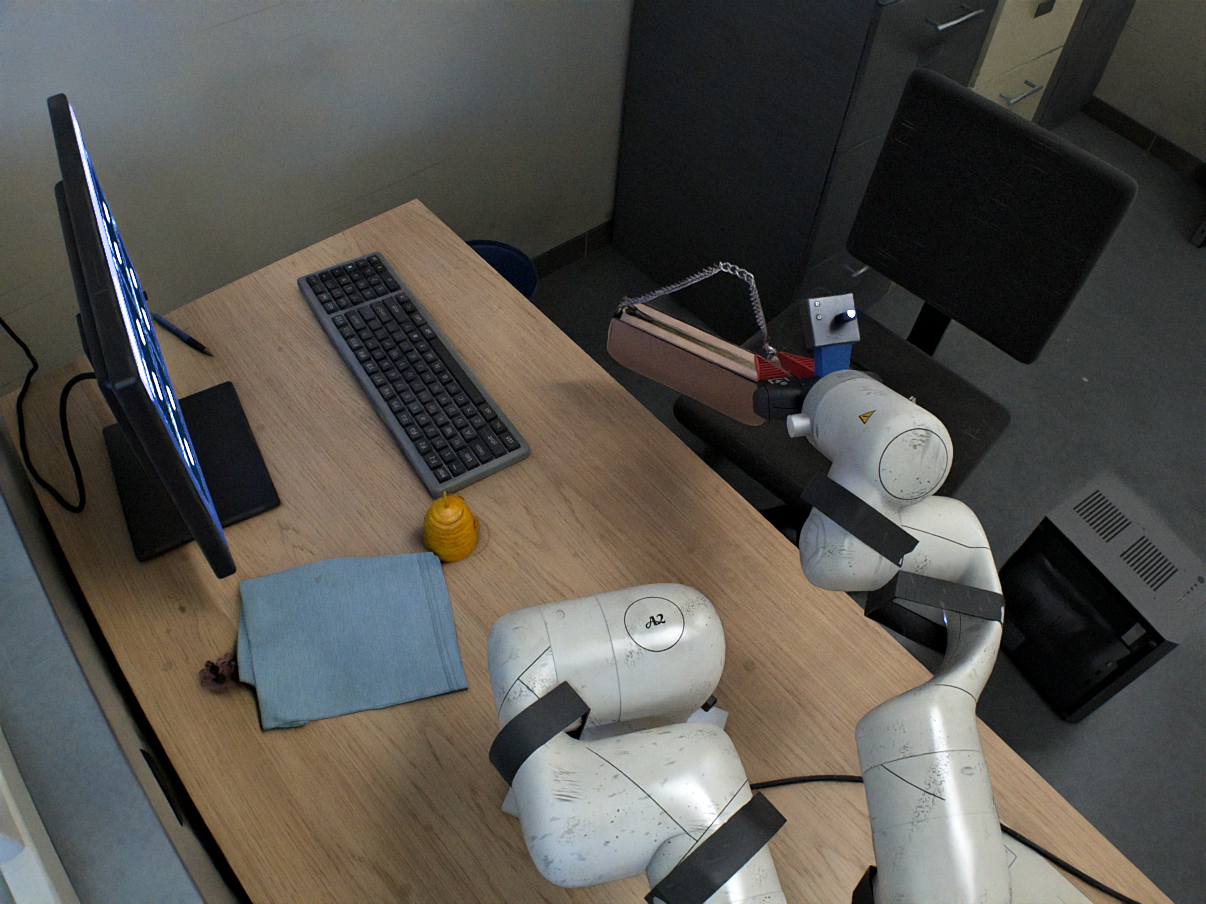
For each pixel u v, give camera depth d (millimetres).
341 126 1671
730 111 1879
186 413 1106
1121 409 2250
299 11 1450
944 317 1646
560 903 794
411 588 983
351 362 1164
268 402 1140
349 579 975
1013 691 1743
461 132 1887
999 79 1986
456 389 1144
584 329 2301
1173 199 2902
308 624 939
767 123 1814
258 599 948
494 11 1726
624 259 2479
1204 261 2693
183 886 548
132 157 1417
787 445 1485
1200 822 1573
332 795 842
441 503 979
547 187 2191
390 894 788
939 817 527
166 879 549
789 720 919
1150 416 2242
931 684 581
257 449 1080
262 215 1682
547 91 1973
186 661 915
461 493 1072
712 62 1844
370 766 863
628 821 547
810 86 1675
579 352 1225
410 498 1063
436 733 889
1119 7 2726
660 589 651
